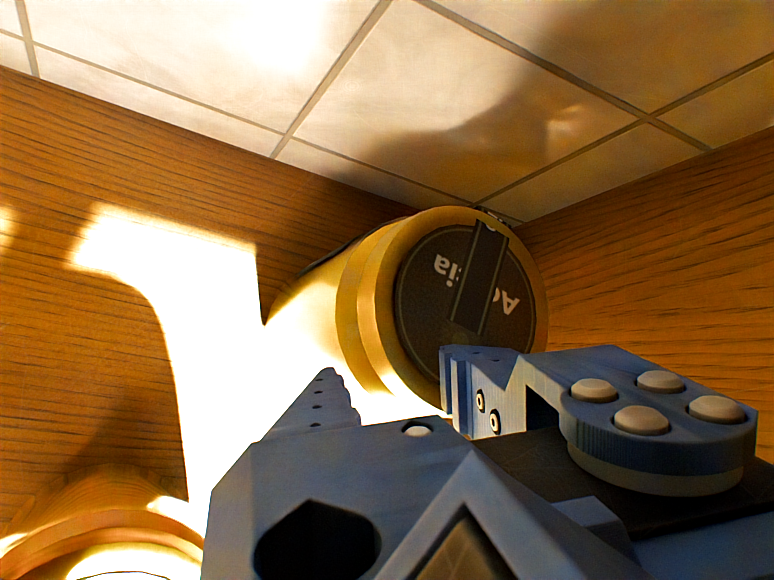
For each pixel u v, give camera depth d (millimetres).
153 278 237
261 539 53
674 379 73
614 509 60
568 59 172
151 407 229
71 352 219
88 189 231
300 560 59
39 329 216
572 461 71
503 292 174
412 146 238
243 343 250
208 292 246
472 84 191
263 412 249
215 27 182
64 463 212
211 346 243
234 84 213
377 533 54
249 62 198
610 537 51
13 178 220
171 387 233
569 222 268
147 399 229
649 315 215
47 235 222
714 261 196
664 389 72
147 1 175
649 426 61
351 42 180
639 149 214
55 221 224
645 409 64
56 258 222
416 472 63
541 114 202
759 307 178
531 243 290
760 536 56
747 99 178
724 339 186
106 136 238
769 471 66
